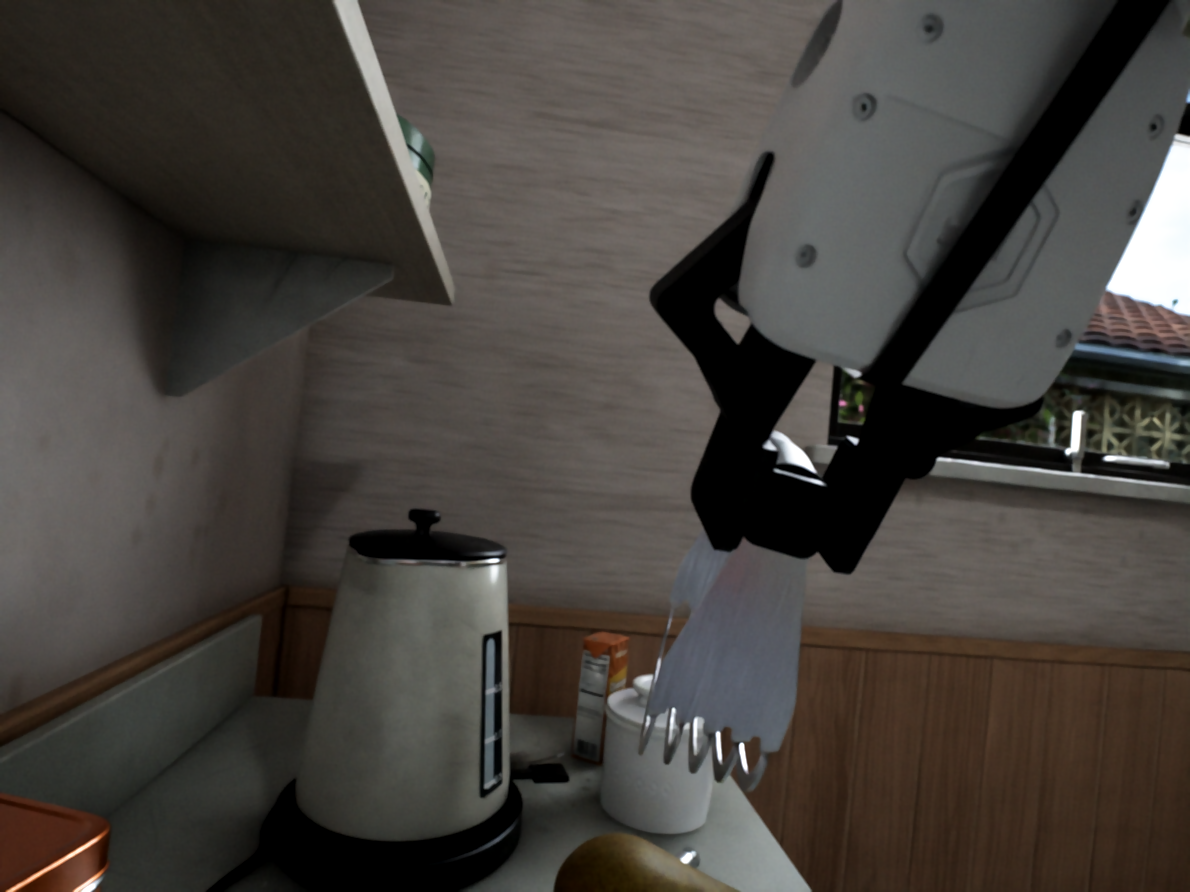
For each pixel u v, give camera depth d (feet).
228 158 1.205
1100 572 3.186
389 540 1.503
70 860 0.780
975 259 0.523
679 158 2.992
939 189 0.507
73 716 1.342
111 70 0.941
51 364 1.290
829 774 2.979
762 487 0.668
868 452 0.718
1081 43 0.471
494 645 1.512
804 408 3.032
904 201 0.510
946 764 3.043
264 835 1.452
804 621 3.010
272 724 2.101
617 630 2.875
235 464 2.199
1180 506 3.245
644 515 2.938
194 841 1.434
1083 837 3.116
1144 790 3.159
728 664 0.747
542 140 2.923
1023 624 3.134
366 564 1.372
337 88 0.939
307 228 1.549
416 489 2.830
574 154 2.938
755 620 0.733
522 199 2.908
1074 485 3.051
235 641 2.120
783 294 0.537
